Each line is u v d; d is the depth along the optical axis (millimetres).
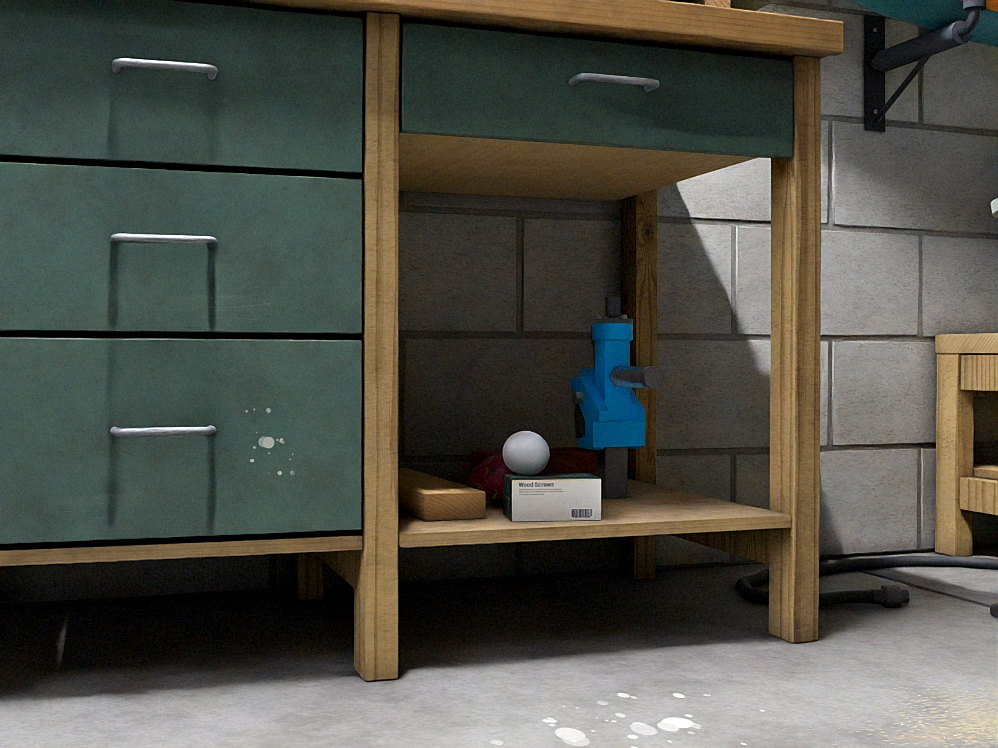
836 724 1290
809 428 1664
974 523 2499
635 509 1724
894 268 2426
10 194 1321
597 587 2083
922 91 2450
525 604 1937
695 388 2277
